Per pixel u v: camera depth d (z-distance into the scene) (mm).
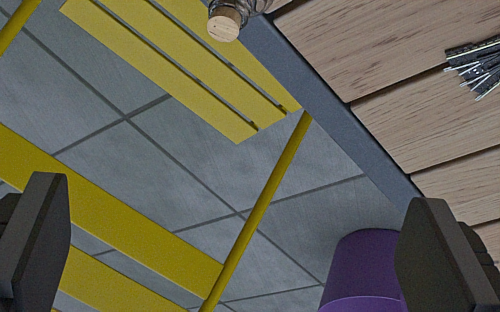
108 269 710
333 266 1831
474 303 100
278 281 2219
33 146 662
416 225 129
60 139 1781
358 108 426
